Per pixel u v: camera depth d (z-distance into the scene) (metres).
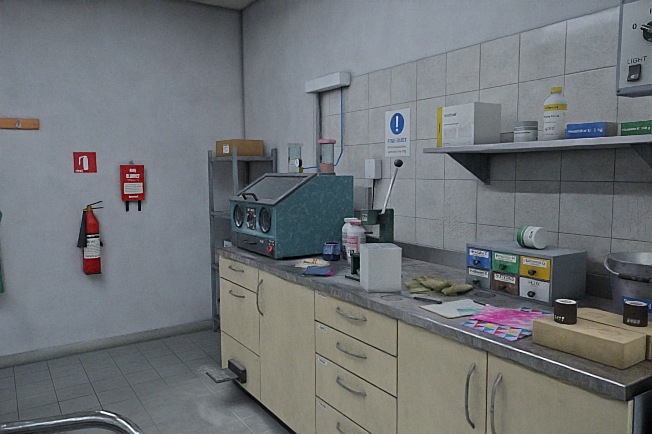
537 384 1.301
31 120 3.517
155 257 4.059
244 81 4.333
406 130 2.663
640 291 1.445
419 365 1.667
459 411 1.531
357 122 3.018
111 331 3.920
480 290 1.966
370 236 2.975
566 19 1.915
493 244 1.983
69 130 3.662
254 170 4.269
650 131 1.478
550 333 1.324
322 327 2.160
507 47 2.125
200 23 4.119
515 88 2.103
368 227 2.164
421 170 2.589
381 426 1.856
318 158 3.339
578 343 1.264
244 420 2.756
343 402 2.058
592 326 1.304
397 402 1.772
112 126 3.815
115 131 3.829
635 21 1.046
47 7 3.535
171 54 4.012
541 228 1.845
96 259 3.698
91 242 3.667
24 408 2.930
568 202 1.938
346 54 3.087
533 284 1.772
